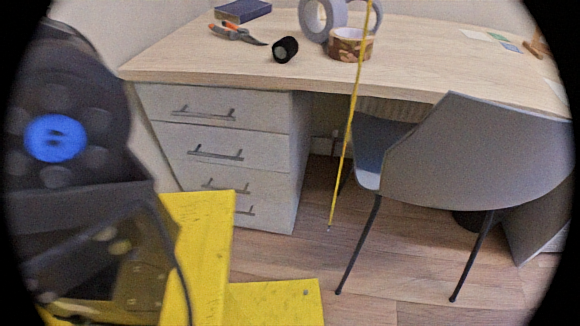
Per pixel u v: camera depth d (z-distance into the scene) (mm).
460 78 496
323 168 1341
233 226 1102
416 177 475
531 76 526
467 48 629
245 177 806
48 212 92
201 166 811
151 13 668
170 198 253
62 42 83
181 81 554
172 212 241
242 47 622
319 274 946
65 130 86
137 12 616
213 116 594
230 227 232
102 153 100
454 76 501
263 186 821
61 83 78
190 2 840
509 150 364
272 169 752
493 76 510
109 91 99
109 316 146
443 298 858
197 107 638
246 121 639
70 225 101
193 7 864
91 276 135
